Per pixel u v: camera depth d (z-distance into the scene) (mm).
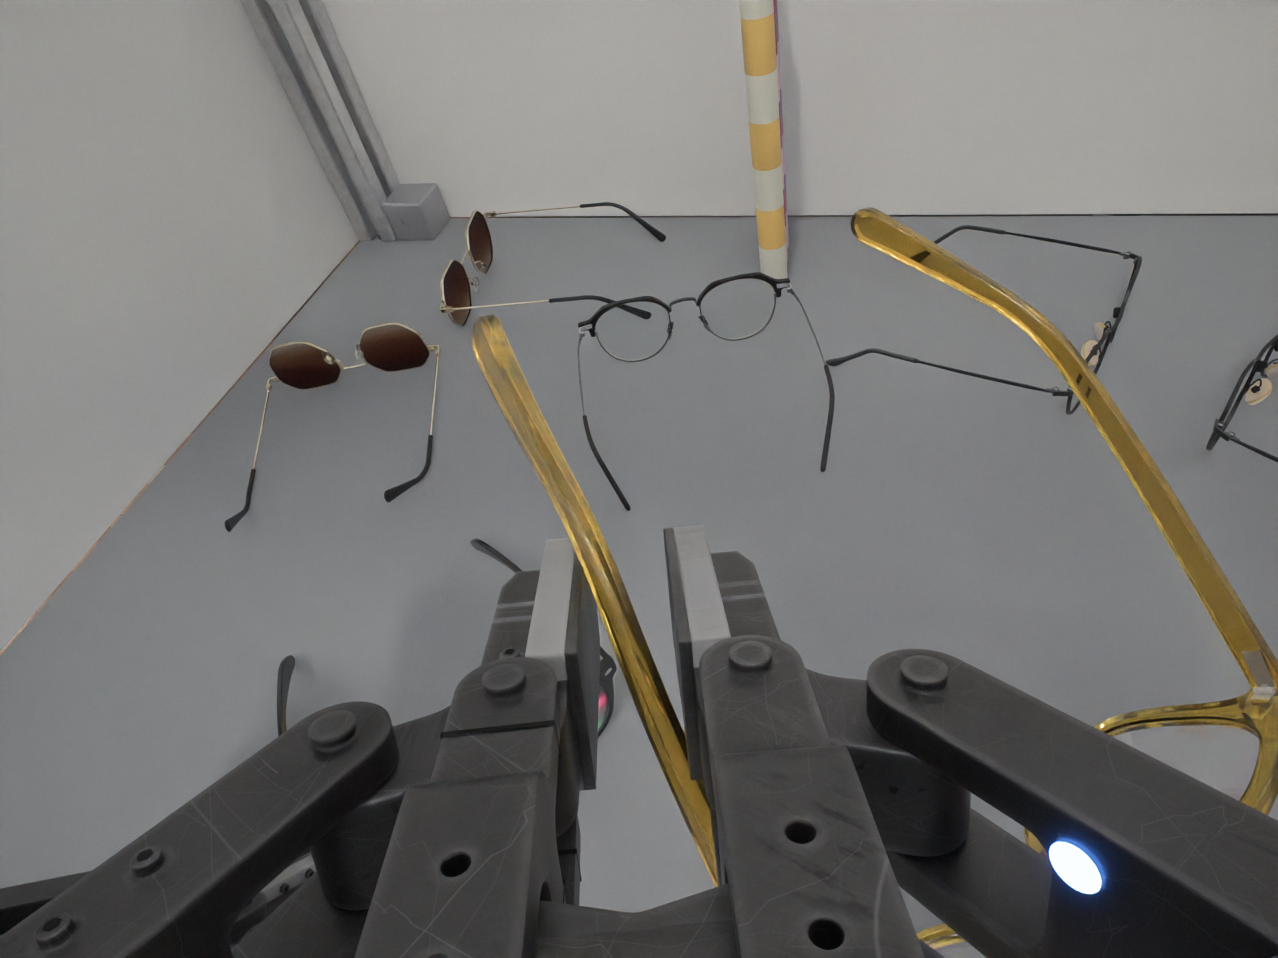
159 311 553
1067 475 424
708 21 544
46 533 495
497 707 90
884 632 383
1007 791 74
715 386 520
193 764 403
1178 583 373
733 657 92
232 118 594
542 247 672
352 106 659
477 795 70
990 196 579
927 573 400
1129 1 469
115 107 510
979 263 555
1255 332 467
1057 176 555
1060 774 73
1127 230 550
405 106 662
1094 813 69
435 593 448
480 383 566
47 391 487
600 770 363
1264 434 419
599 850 340
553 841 77
